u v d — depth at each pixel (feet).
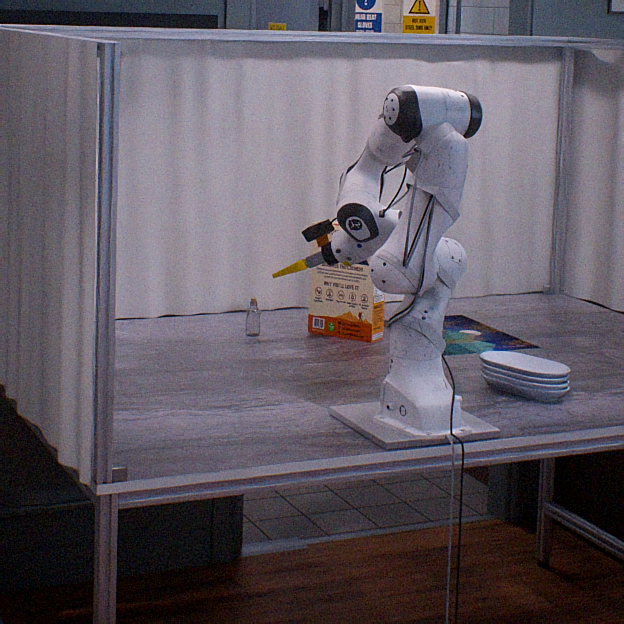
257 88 13.551
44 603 13.934
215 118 13.406
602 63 14.495
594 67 14.595
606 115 14.457
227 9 14.479
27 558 14.197
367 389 11.056
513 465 16.446
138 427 9.894
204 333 12.746
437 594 14.438
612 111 14.356
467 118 9.941
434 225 9.764
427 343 9.919
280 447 9.547
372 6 25.452
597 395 11.090
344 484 17.661
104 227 8.565
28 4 13.695
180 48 13.192
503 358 11.395
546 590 14.623
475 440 9.837
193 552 14.919
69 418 9.008
